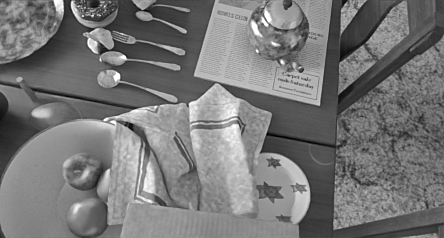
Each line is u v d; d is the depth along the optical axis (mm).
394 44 1909
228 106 822
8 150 761
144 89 824
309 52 909
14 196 670
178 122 807
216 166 747
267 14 788
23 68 838
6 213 645
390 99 1776
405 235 686
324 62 901
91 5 904
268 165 774
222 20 927
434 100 1793
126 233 553
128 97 830
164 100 834
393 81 1818
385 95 1782
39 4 906
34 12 896
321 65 897
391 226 695
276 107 849
